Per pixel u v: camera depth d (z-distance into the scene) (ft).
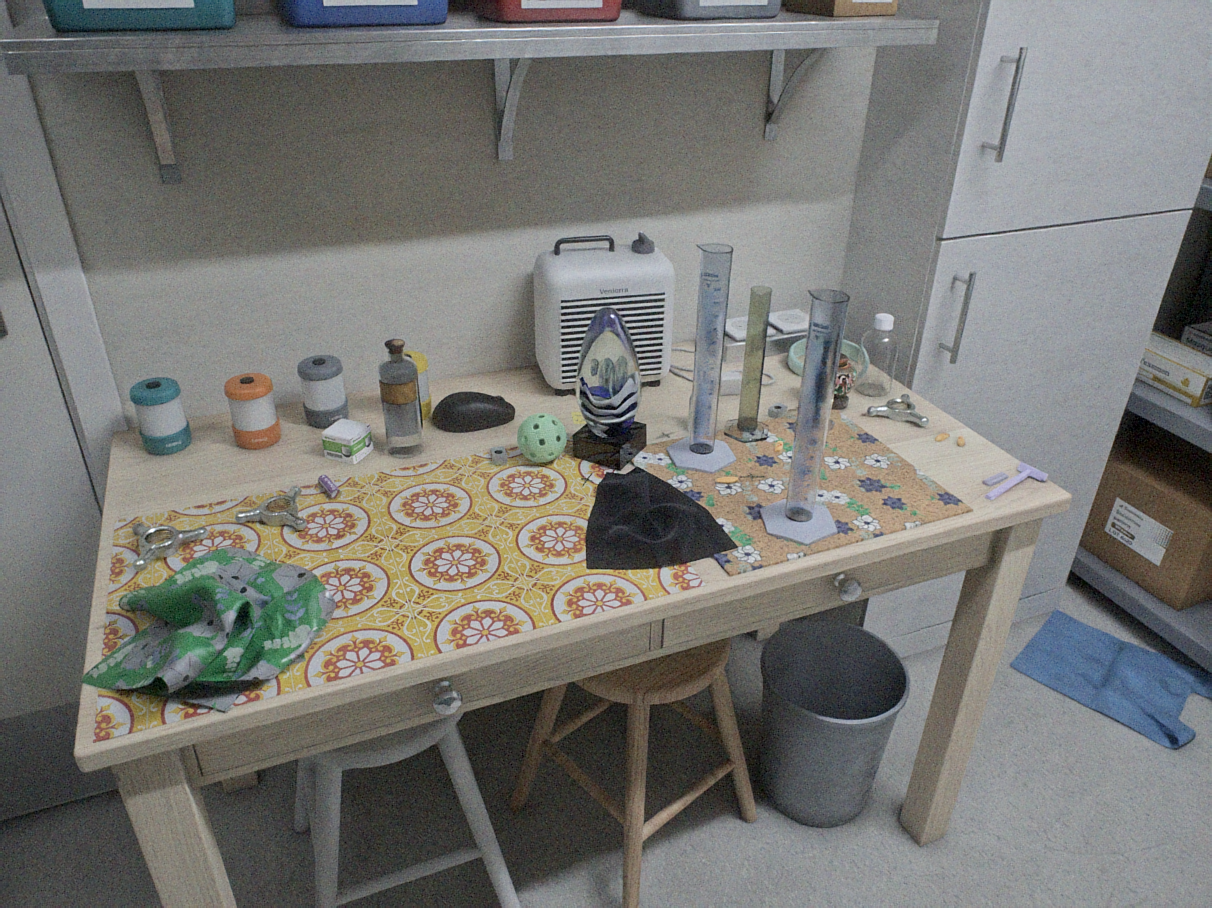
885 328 4.851
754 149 5.208
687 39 3.940
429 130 4.471
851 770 5.169
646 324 4.808
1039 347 5.719
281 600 3.253
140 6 3.261
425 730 4.174
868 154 5.430
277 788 5.655
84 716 2.926
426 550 3.721
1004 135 4.643
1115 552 7.170
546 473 4.256
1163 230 5.649
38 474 4.526
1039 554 6.815
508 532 3.840
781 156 5.298
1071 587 7.527
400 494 4.079
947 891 5.129
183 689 3.007
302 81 4.154
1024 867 5.269
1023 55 4.452
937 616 6.685
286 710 3.013
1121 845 5.408
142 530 3.709
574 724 5.456
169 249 4.273
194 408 4.673
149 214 4.171
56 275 4.101
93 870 5.149
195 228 4.273
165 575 3.550
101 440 4.524
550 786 5.704
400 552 3.706
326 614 3.235
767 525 3.867
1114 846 5.401
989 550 4.341
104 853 5.243
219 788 5.647
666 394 5.000
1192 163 5.467
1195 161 5.468
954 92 4.715
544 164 4.775
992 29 4.480
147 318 4.380
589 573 3.608
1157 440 7.360
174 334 4.463
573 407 4.847
